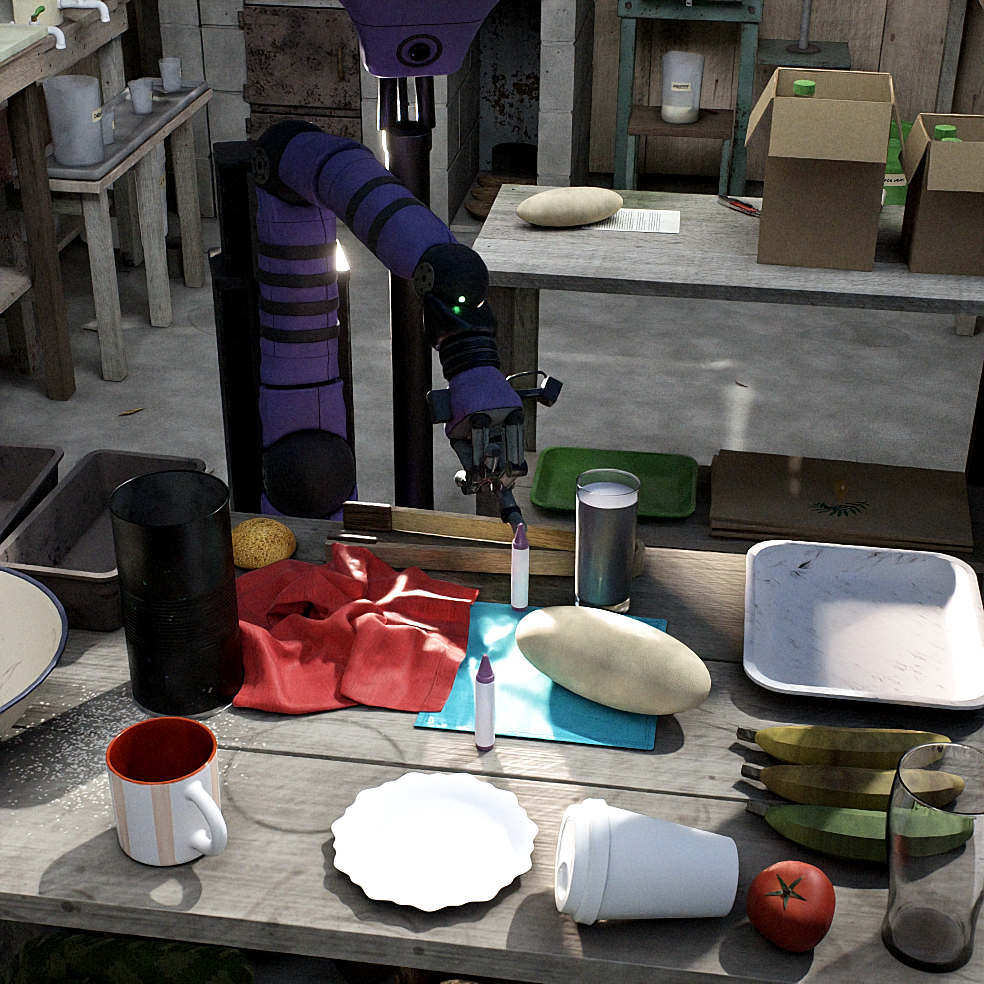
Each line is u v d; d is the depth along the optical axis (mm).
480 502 3029
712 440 3800
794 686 1445
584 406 3957
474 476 1577
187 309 4481
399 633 1492
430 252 1622
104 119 4241
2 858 1272
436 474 3638
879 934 1208
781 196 2750
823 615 1587
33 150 3655
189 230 4542
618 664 1415
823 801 1310
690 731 1425
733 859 1195
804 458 3254
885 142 2654
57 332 3867
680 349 4270
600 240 2910
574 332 4364
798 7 5203
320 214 1865
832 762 1353
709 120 4961
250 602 1586
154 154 4165
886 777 1308
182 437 3788
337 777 1364
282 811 1324
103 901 1231
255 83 4903
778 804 1343
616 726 1426
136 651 1410
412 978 1740
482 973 1205
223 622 1408
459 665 1506
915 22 5172
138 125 4196
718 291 2729
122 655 1520
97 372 4105
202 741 1286
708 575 1656
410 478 2124
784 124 2676
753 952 1190
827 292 2702
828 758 1353
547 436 3811
